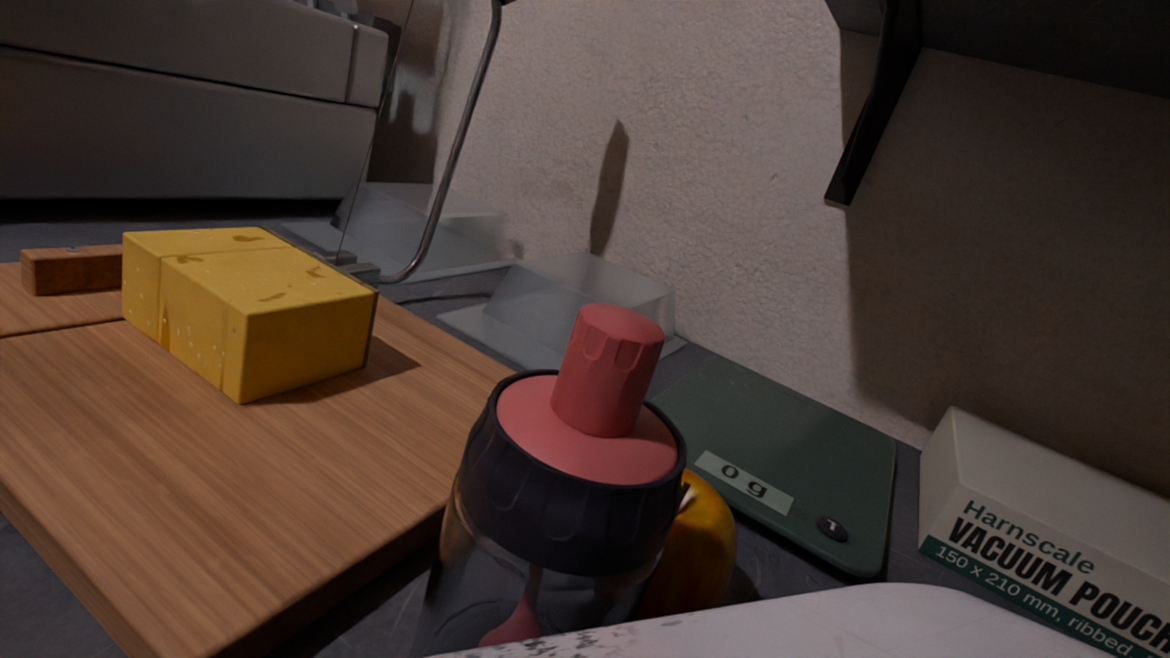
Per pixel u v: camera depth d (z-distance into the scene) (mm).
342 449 277
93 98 446
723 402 465
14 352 274
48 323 301
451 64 721
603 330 156
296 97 579
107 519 210
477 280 608
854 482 407
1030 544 354
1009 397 505
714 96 577
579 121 652
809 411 499
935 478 431
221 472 244
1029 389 497
